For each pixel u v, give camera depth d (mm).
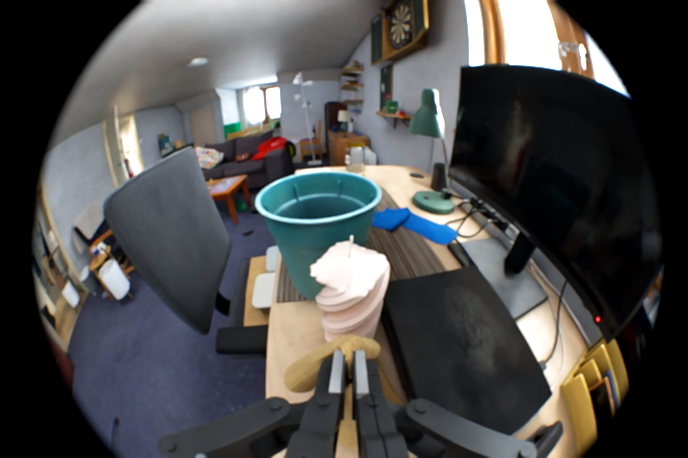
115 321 730
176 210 373
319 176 310
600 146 66
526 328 224
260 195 237
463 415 123
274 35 1170
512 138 235
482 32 338
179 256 360
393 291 264
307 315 280
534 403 99
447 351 187
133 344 668
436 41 563
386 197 601
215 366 761
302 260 232
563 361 144
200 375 694
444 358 181
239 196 2508
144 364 600
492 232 442
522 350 164
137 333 750
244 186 2066
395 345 214
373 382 78
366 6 743
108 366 400
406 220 486
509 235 385
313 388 126
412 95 979
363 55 1652
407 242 417
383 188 661
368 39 1367
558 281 326
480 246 389
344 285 146
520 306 250
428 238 429
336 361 90
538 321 227
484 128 297
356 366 86
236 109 4009
